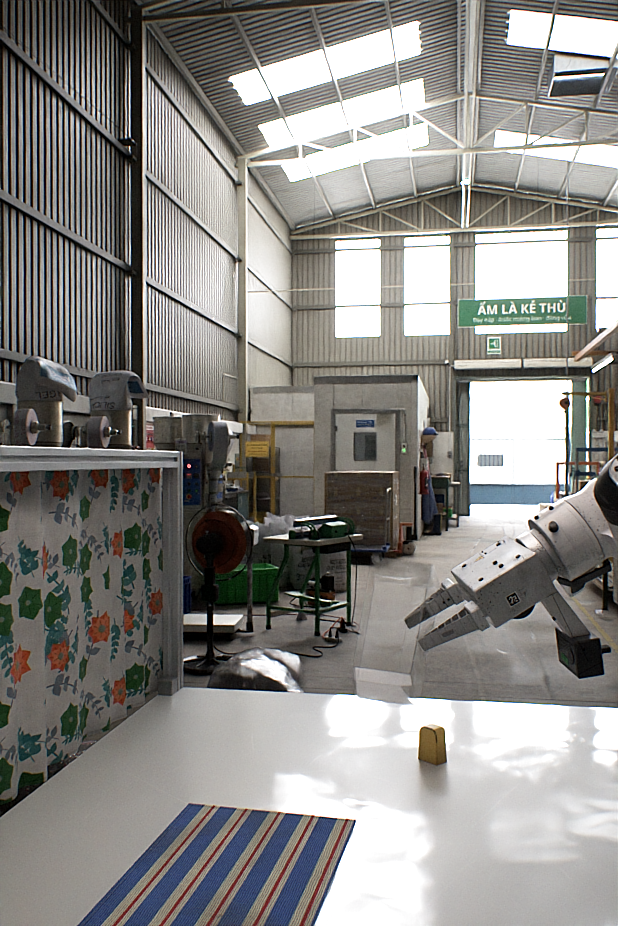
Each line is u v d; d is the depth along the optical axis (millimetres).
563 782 1479
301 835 1262
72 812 1353
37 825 1305
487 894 1097
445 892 1102
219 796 1418
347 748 1654
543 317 18707
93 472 1722
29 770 1466
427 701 1976
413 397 13525
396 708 1920
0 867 1170
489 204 18939
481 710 1905
